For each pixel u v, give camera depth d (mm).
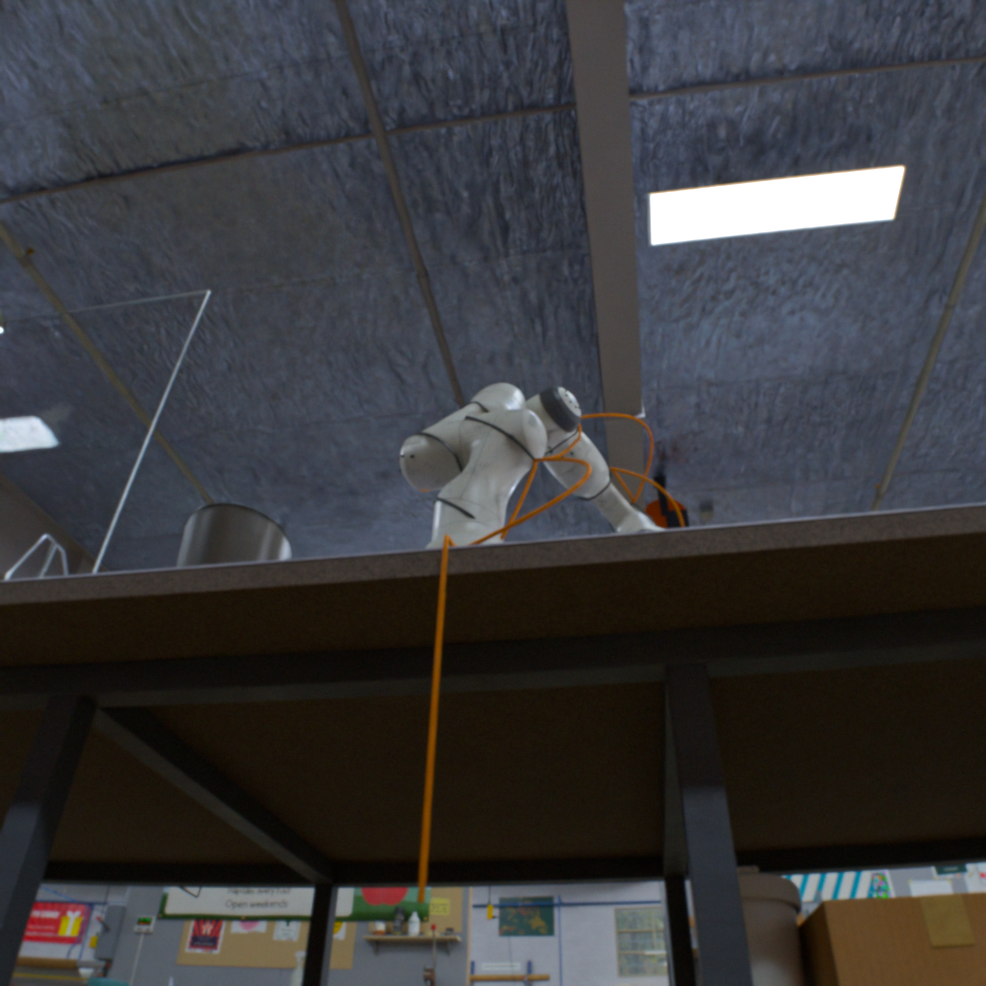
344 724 1311
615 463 4727
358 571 980
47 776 1047
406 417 5473
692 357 4996
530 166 3923
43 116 3670
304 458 5847
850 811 1653
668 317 4727
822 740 1346
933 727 1305
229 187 4011
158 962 5840
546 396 1602
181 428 5570
